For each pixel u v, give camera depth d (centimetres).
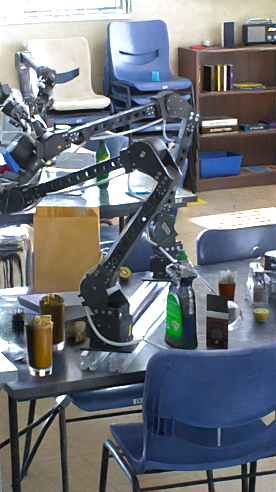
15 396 326.6
